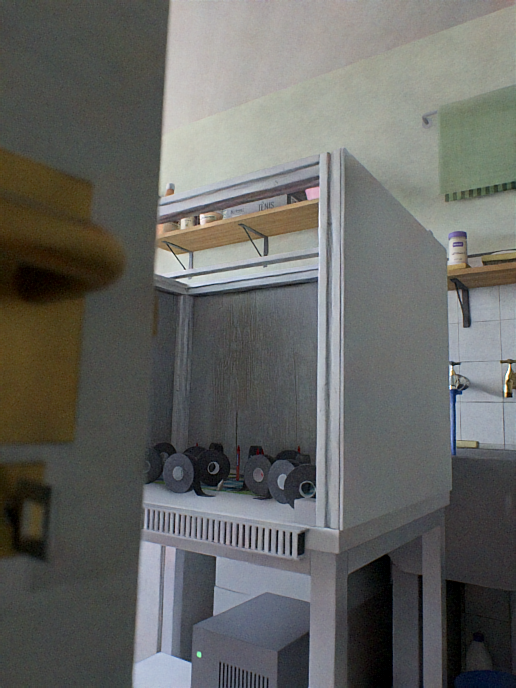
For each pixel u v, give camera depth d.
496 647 1.844
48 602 0.192
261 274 1.679
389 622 1.891
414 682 1.526
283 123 2.663
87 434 0.210
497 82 2.095
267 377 1.664
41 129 0.203
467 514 1.438
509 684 1.590
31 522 0.189
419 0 2.091
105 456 0.215
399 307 1.072
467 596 1.917
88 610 0.205
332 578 0.815
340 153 0.894
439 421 1.262
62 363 0.199
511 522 1.377
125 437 0.223
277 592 1.689
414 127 2.268
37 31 0.204
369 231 0.962
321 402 0.853
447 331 1.367
